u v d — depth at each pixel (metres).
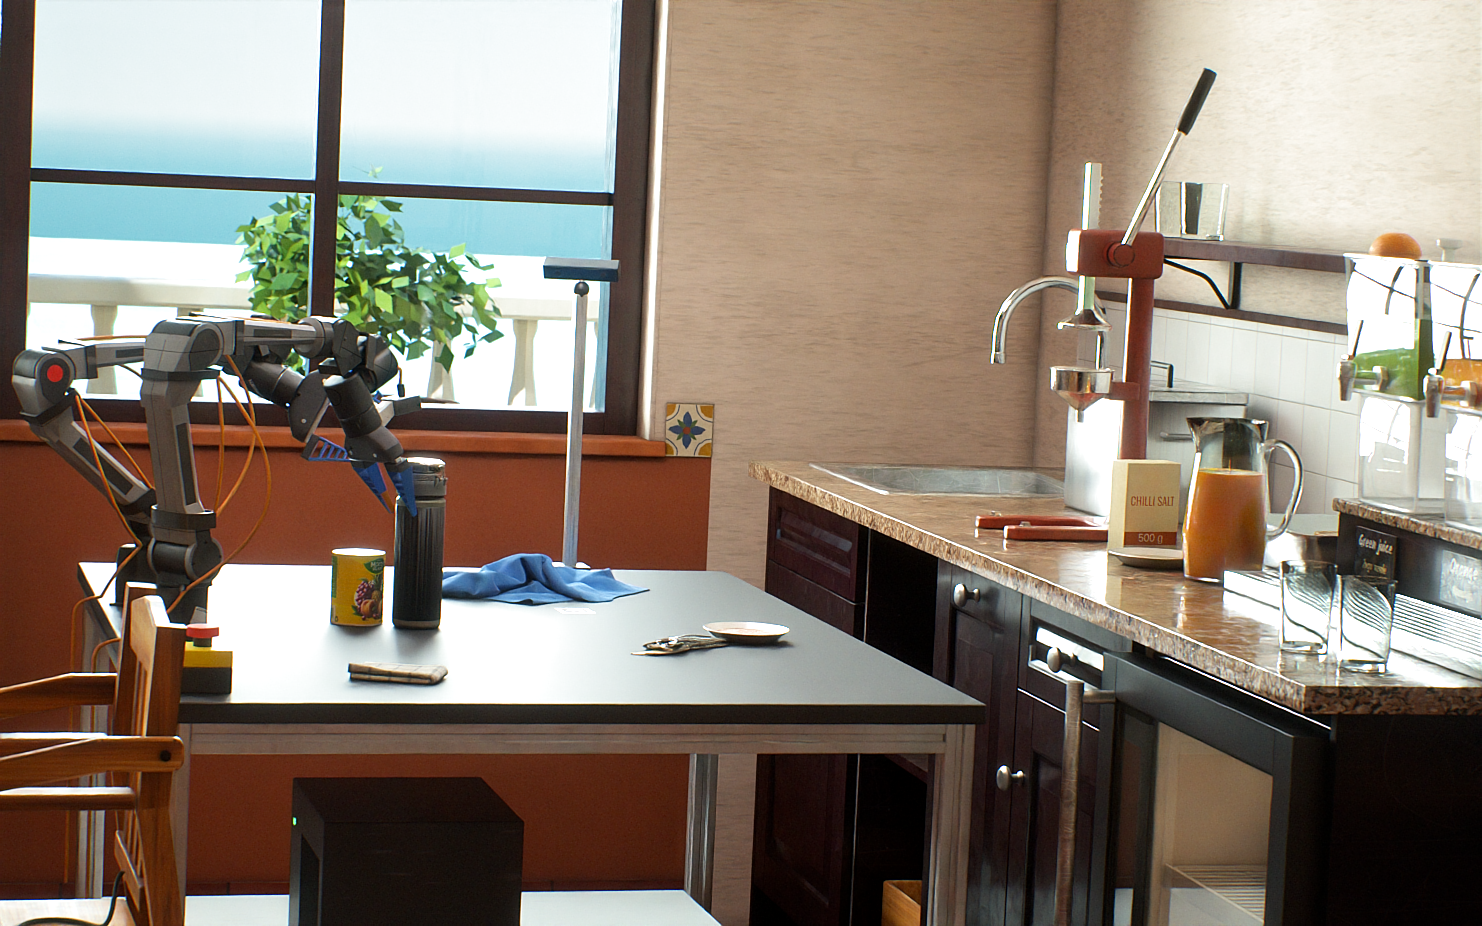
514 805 6.192
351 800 4.699
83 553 5.966
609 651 4.594
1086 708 4.335
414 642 4.595
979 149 6.283
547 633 4.740
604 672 4.404
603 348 6.299
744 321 6.208
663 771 6.252
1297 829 3.593
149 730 3.531
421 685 4.228
